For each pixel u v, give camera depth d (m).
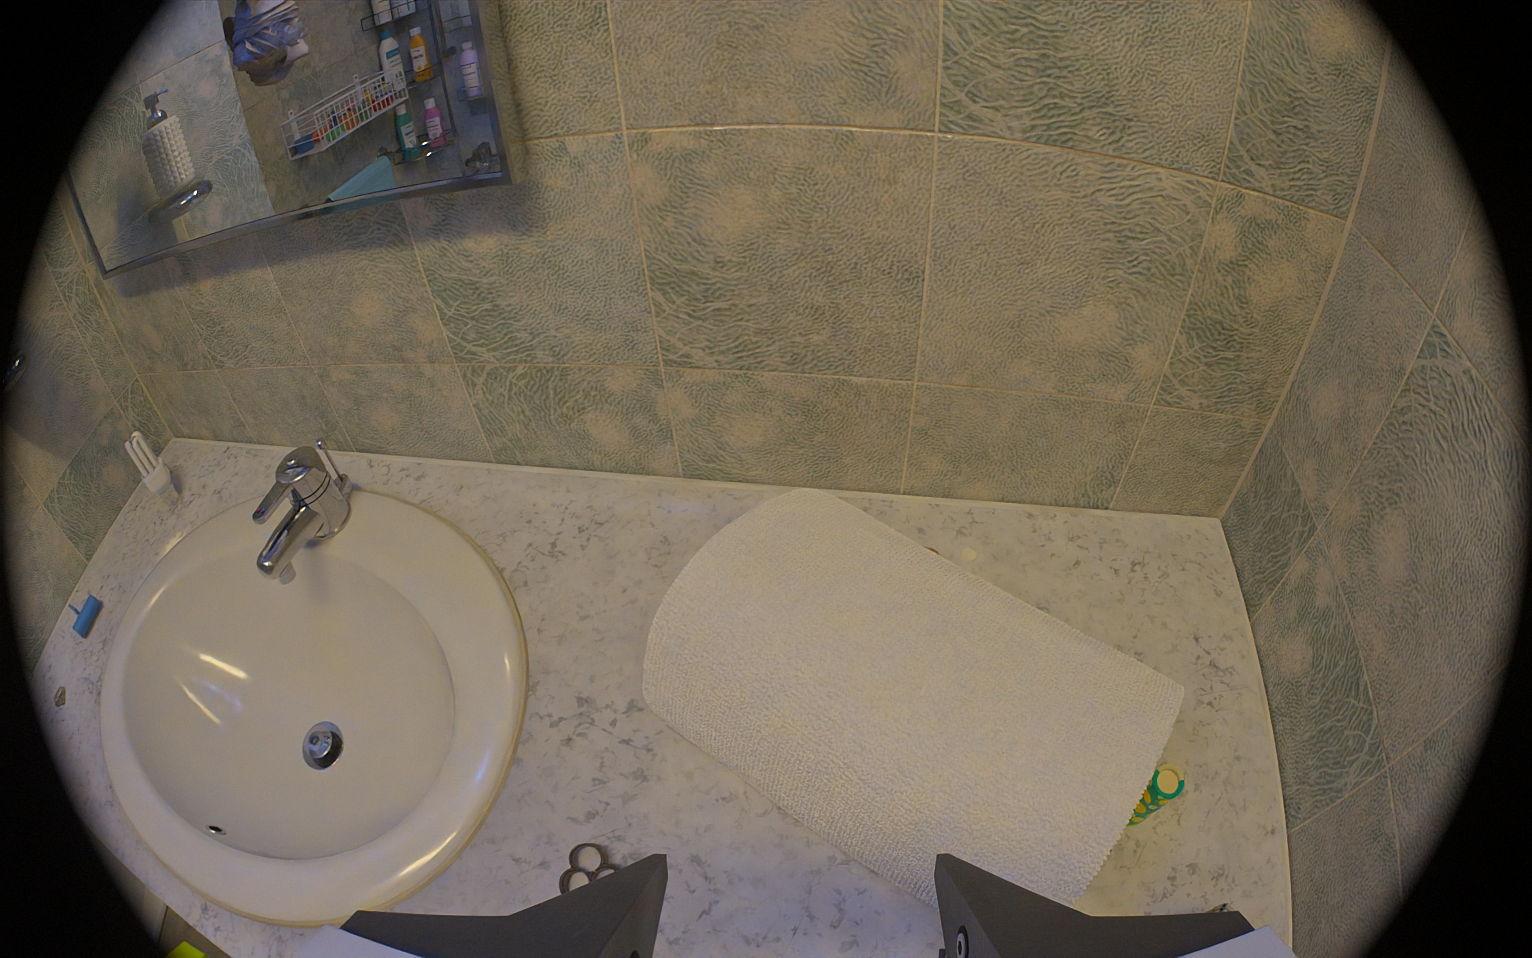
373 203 0.435
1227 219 0.379
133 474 0.692
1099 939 0.070
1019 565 0.566
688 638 0.421
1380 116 0.271
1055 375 0.507
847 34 0.351
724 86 0.387
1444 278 0.241
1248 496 0.528
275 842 0.450
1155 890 0.357
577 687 0.507
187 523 0.646
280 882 0.358
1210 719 0.443
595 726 0.483
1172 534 0.576
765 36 0.359
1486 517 0.210
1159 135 0.352
